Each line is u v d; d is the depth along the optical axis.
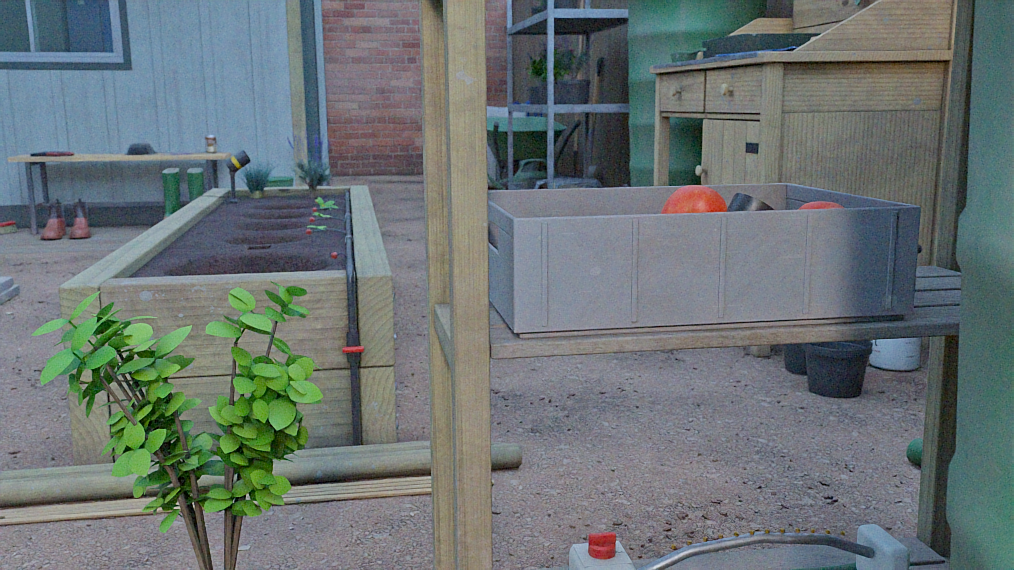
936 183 2.852
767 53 2.661
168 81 5.981
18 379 2.688
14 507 1.837
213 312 1.948
